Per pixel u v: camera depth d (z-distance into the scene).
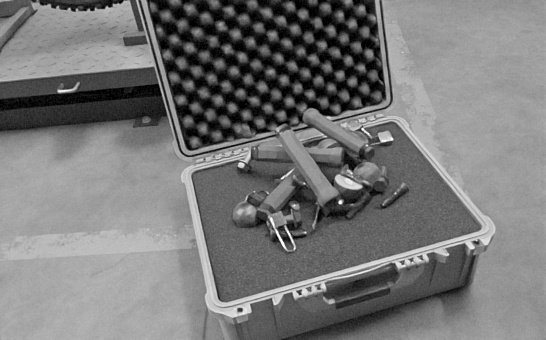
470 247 0.871
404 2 2.029
